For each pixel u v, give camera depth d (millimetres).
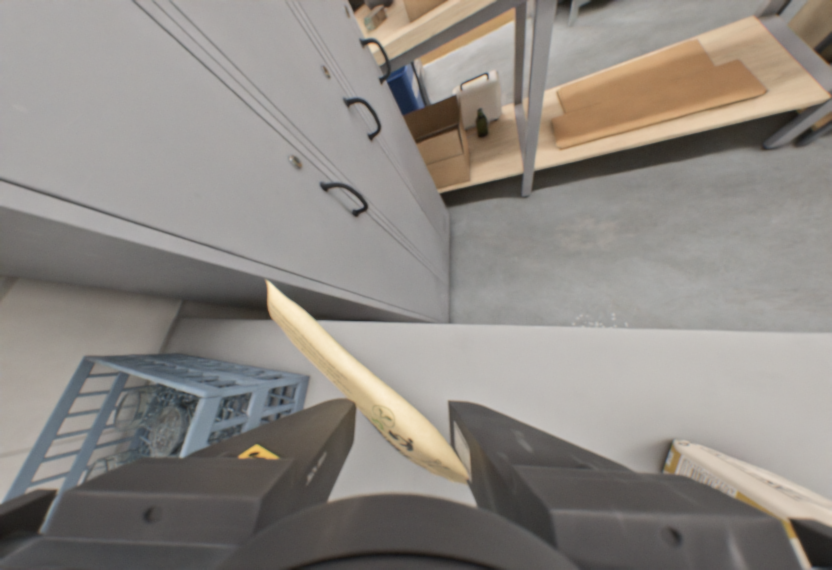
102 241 180
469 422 84
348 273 420
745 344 158
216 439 342
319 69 394
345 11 480
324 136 391
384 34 620
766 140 844
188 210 211
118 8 181
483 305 1098
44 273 323
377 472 230
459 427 90
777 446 139
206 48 236
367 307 511
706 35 896
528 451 63
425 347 255
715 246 821
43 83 147
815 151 799
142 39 192
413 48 615
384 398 96
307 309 629
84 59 163
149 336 496
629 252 924
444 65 1982
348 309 573
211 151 232
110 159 171
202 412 199
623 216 980
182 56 217
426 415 229
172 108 206
